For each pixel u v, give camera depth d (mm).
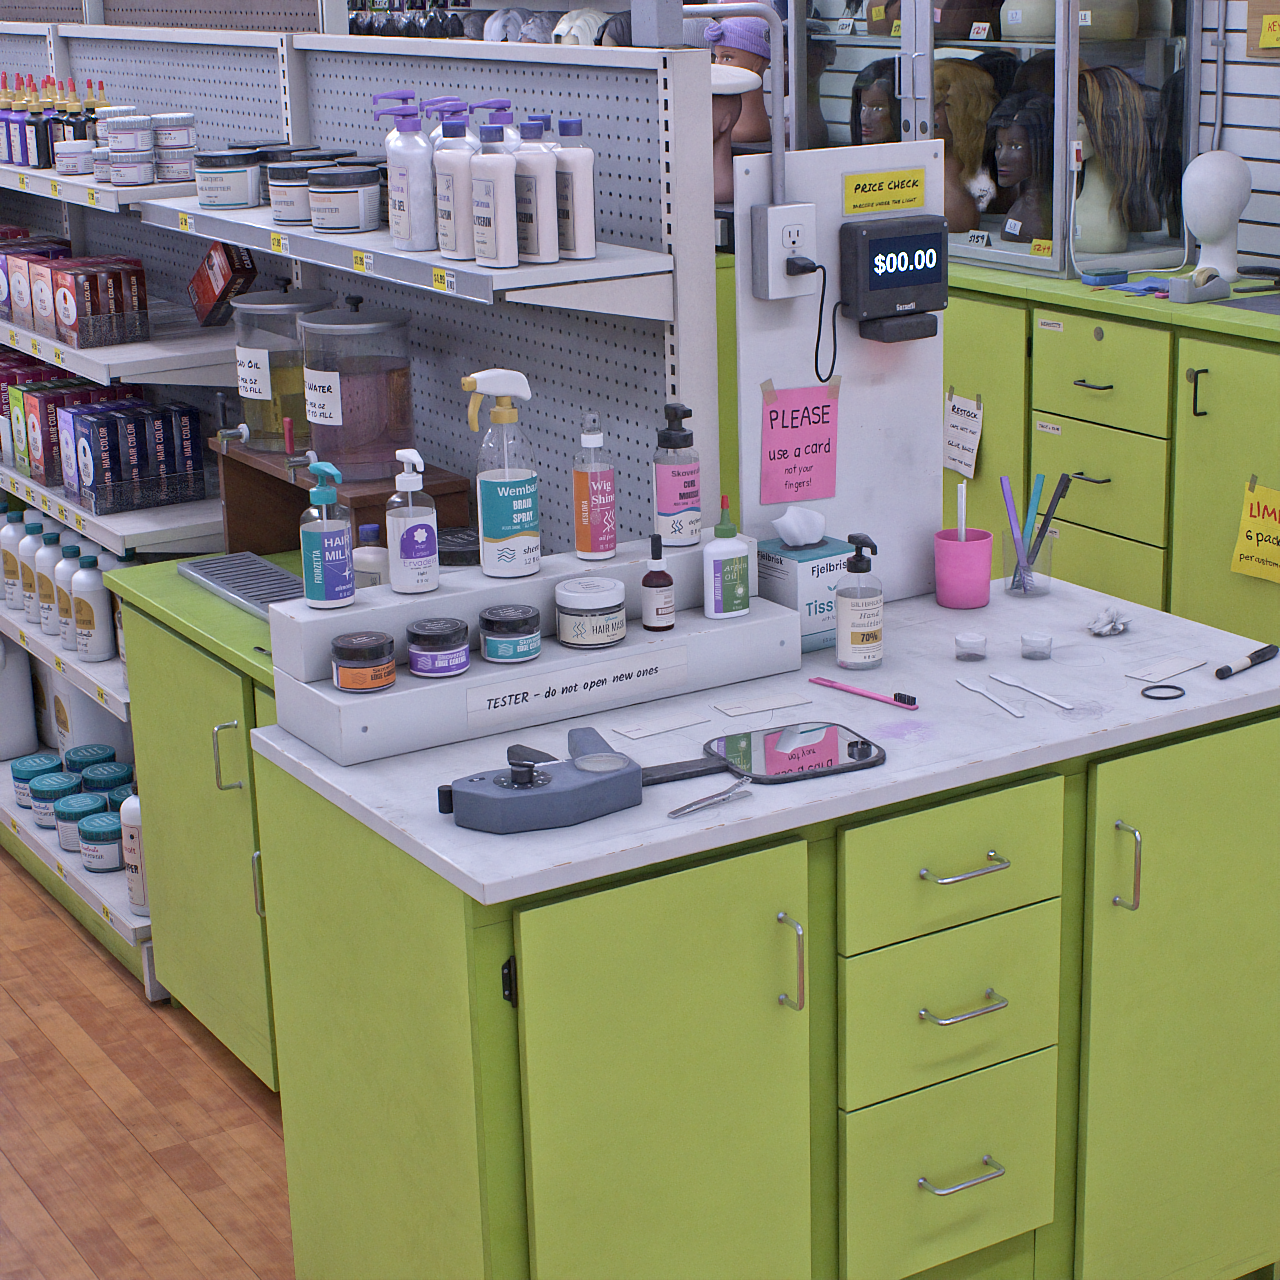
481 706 2816
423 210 3170
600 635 2888
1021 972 2826
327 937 2788
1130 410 5594
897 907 2702
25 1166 3730
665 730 2828
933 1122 2807
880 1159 2777
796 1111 2693
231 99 4319
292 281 4221
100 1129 3842
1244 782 2952
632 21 2979
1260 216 5912
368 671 2743
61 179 4135
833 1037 2723
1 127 4461
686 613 3038
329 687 2781
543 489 3558
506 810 2512
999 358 5967
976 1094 2834
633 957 2526
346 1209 2890
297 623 2781
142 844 4249
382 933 2644
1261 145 5868
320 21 4060
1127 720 2820
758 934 2606
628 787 2577
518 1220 2551
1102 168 6062
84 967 4456
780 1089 2673
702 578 3054
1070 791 2829
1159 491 5558
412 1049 2628
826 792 2617
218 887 3840
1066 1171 2974
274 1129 3827
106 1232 3531
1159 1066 2989
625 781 2573
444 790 2554
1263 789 2972
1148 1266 3065
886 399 3259
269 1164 3718
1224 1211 3118
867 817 2675
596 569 2969
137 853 4256
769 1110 2672
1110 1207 3001
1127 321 5576
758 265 3084
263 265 4321
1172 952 2954
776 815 2567
